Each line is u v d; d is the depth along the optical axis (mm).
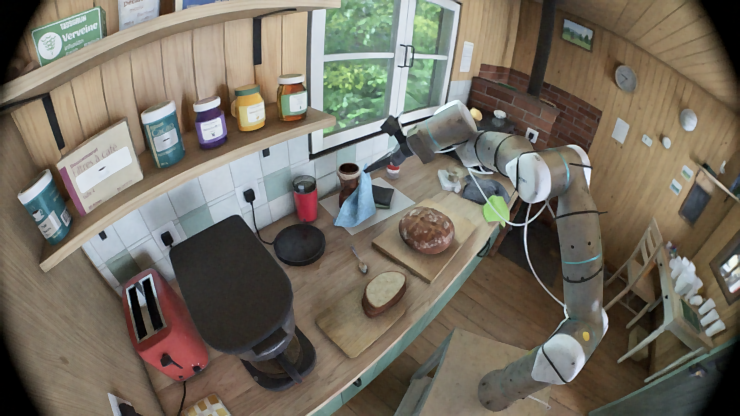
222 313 323
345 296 722
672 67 670
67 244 207
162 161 391
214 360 518
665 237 1255
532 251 2169
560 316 1597
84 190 254
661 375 694
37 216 144
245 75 588
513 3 1458
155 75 390
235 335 301
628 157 1464
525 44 1795
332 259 844
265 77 637
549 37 1348
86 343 211
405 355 1425
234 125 561
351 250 881
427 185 1223
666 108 906
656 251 1028
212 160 432
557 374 344
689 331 512
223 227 460
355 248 889
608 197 1781
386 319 673
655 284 1412
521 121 1452
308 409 469
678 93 730
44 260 157
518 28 1748
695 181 820
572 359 319
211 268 383
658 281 1373
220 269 384
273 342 312
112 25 213
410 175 1280
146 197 346
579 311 390
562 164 397
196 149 462
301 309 690
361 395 1208
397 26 884
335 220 983
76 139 269
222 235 444
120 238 481
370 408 1146
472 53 1392
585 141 1794
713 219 678
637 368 977
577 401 983
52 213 179
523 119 1439
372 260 854
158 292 451
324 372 553
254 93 482
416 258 847
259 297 357
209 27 427
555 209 2327
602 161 1719
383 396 1209
